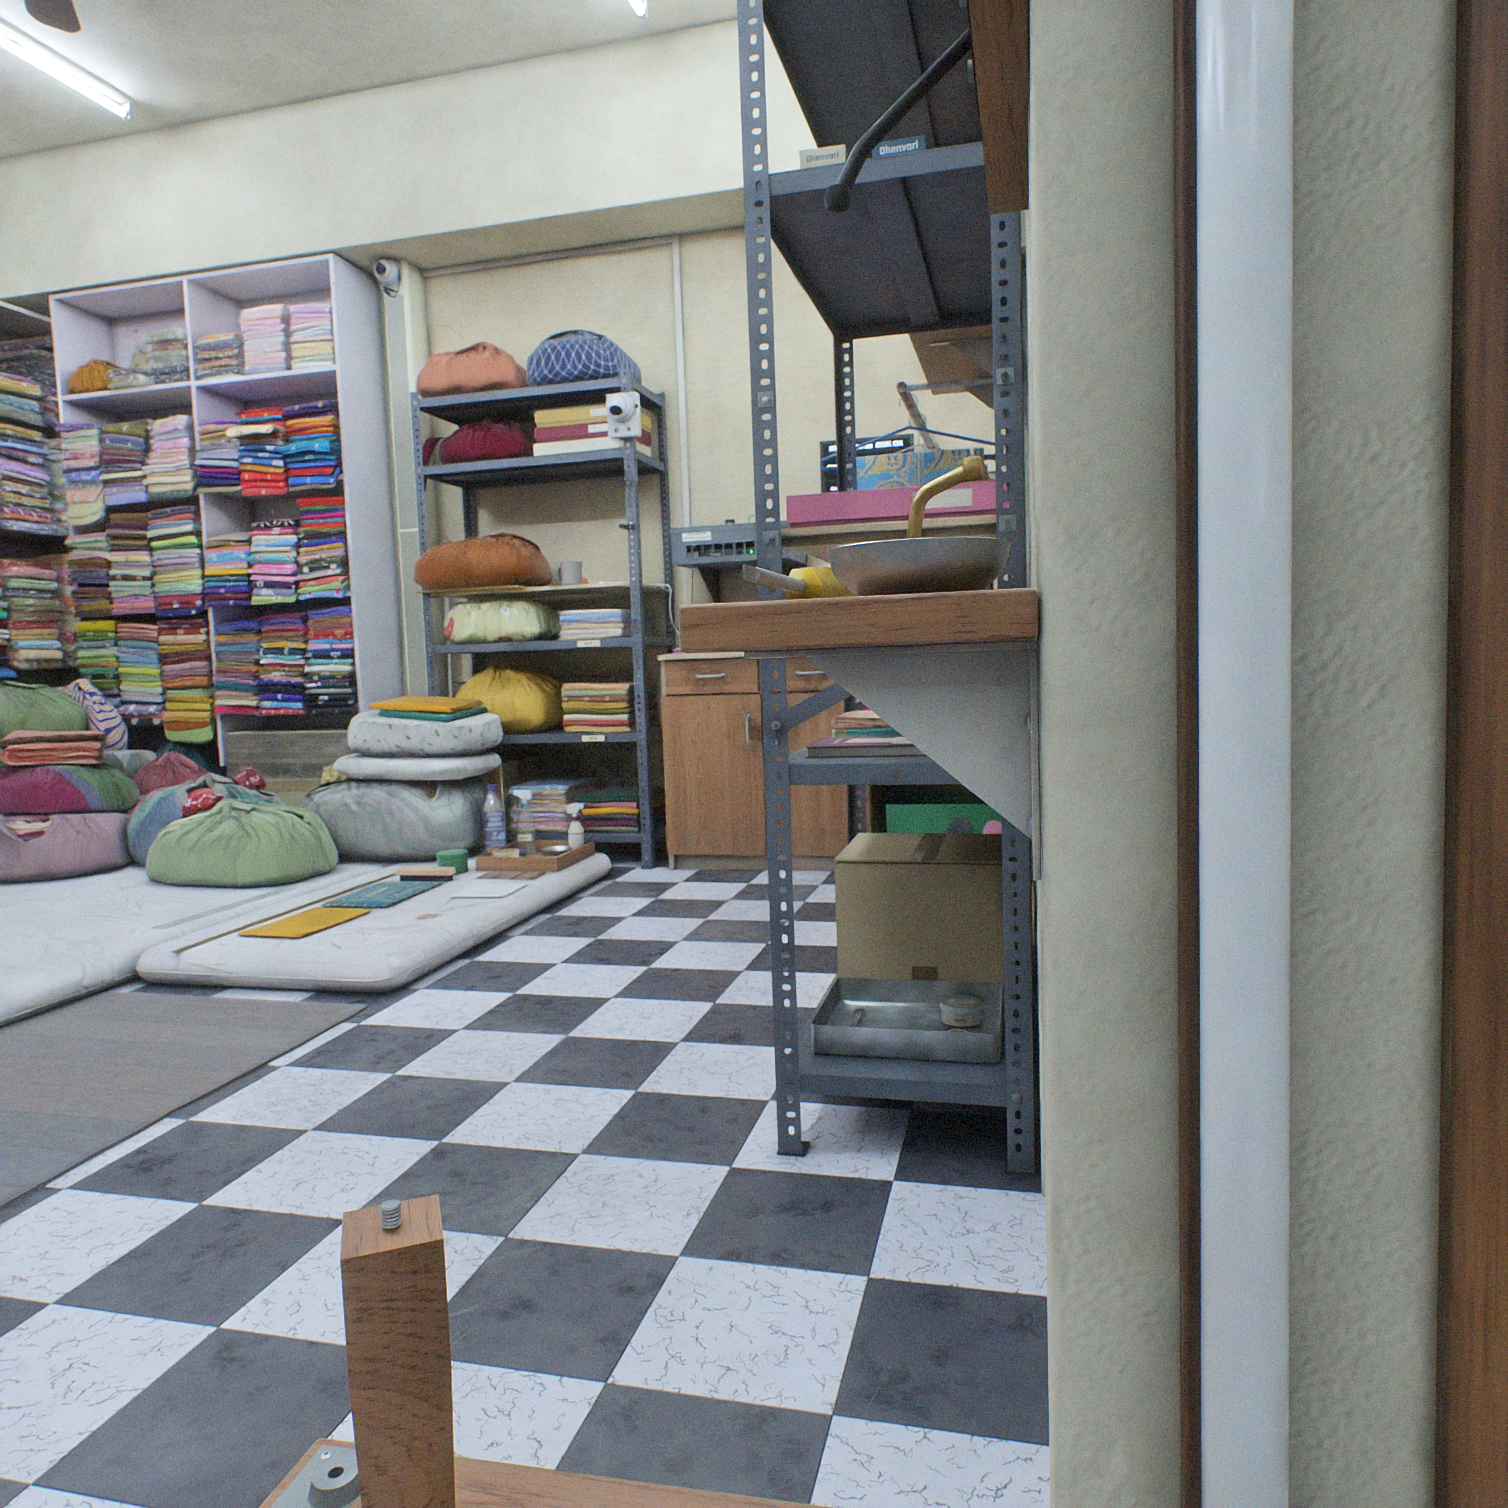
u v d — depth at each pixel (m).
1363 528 0.340
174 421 4.415
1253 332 0.306
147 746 5.004
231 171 4.272
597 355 3.928
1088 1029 0.374
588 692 4.038
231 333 4.360
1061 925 0.374
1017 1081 1.597
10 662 4.459
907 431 4.032
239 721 4.643
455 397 4.044
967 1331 1.226
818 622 0.385
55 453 4.649
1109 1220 0.378
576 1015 2.376
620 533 4.347
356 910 3.061
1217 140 0.307
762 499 1.594
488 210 4.019
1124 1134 0.374
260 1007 2.498
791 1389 1.140
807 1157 1.665
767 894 3.515
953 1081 1.606
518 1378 1.173
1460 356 0.323
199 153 4.300
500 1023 2.341
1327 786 0.349
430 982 2.666
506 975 2.702
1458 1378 0.345
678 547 3.939
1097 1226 0.379
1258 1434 0.332
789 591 0.497
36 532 4.510
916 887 1.986
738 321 4.154
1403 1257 0.355
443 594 4.131
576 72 3.890
